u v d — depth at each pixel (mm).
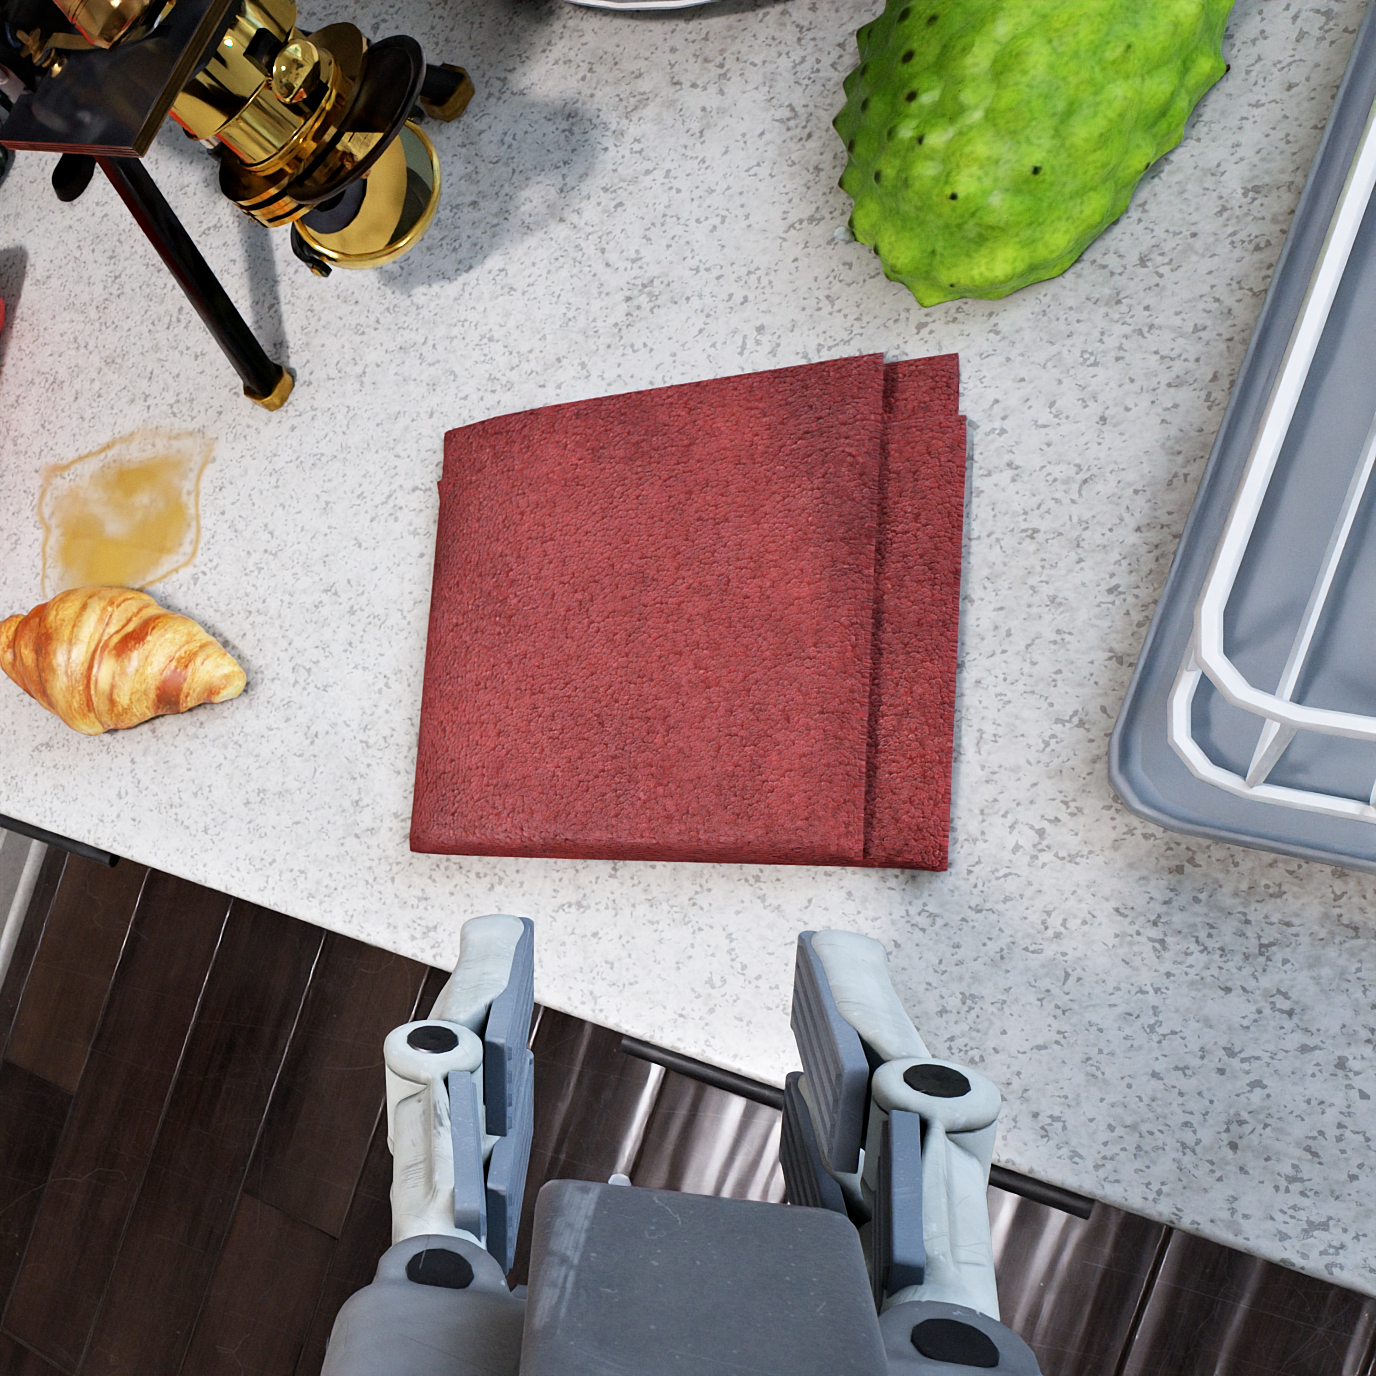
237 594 569
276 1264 1480
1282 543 369
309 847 530
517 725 469
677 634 443
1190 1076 364
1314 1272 344
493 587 484
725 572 437
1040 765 395
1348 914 351
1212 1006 364
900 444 422
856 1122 205
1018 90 385
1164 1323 1042
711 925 440
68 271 658
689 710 437
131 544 606
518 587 478
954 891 402
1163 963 371
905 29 411
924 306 431
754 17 481
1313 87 383
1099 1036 377
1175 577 373
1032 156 387
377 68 432
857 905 416
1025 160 388
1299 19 388
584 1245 139
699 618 440
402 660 520
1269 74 390
